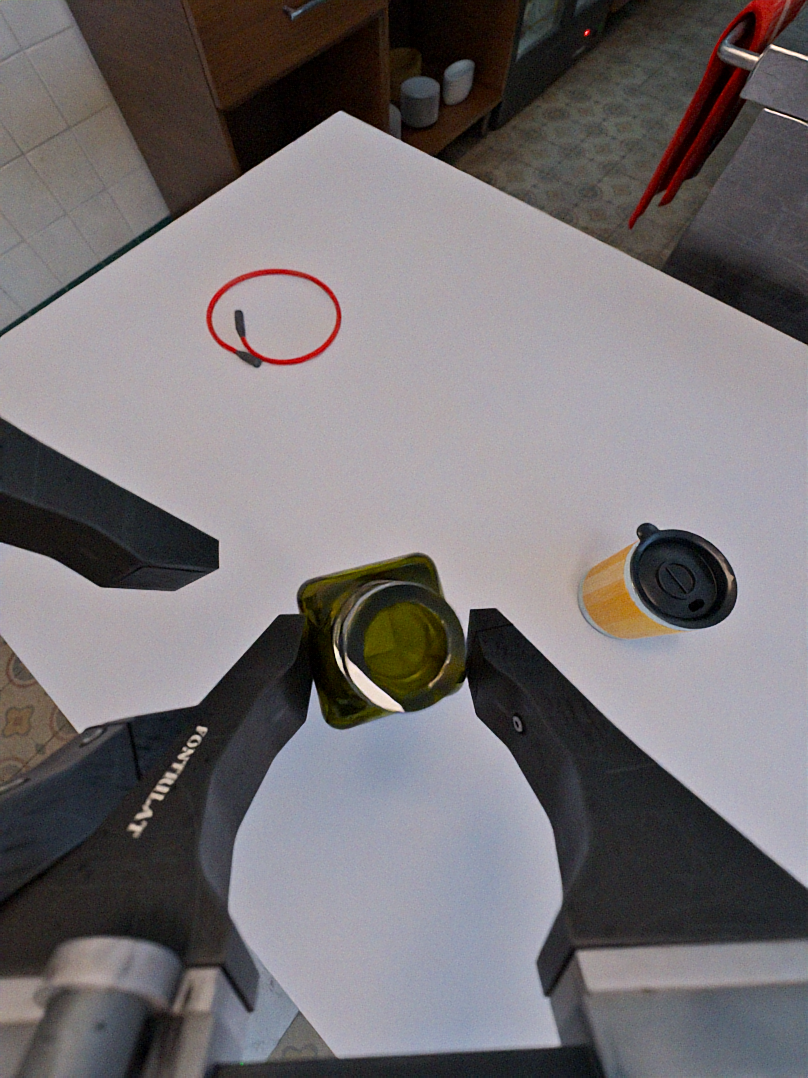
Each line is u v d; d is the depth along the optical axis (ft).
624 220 5.349
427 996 1.009
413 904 1.072
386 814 1.142
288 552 1.411
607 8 6.327
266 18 2.933
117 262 1.916
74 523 0.295
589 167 5.734
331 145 2.202
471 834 1.123
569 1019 0.204
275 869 1.102
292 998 1.012
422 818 1.138
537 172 5.713
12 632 1.331
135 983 0.166
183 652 1.301
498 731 0.377
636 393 1.618
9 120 3.420
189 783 0.266
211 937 0.201
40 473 0.283
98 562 0.332
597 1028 0.180
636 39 6.879
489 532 1.426
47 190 3.853
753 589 1.344
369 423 1.588
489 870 1.095
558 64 6.199
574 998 0.201
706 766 1.171
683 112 6.148
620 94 6.334
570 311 1.770
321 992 1.015
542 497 1.469
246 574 1.387
